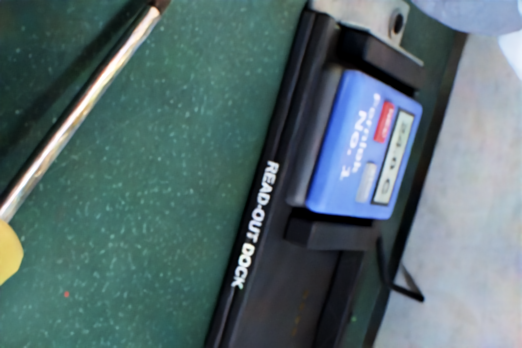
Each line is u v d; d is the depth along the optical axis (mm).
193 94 354
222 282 424
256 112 400
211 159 381
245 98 388
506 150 607
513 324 607
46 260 312
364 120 422
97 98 288
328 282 516
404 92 498
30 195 295
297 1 400
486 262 614
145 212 353
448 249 625
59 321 329
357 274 512
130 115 325
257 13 375
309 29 404
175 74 340
